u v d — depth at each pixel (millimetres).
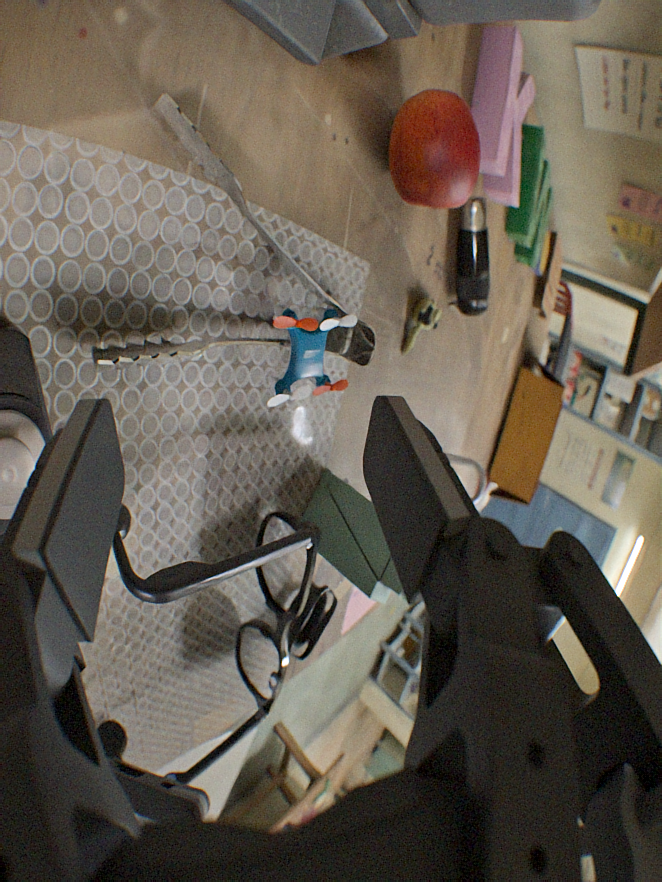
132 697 190
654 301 723
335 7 97
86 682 158
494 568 51
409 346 322
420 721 52
